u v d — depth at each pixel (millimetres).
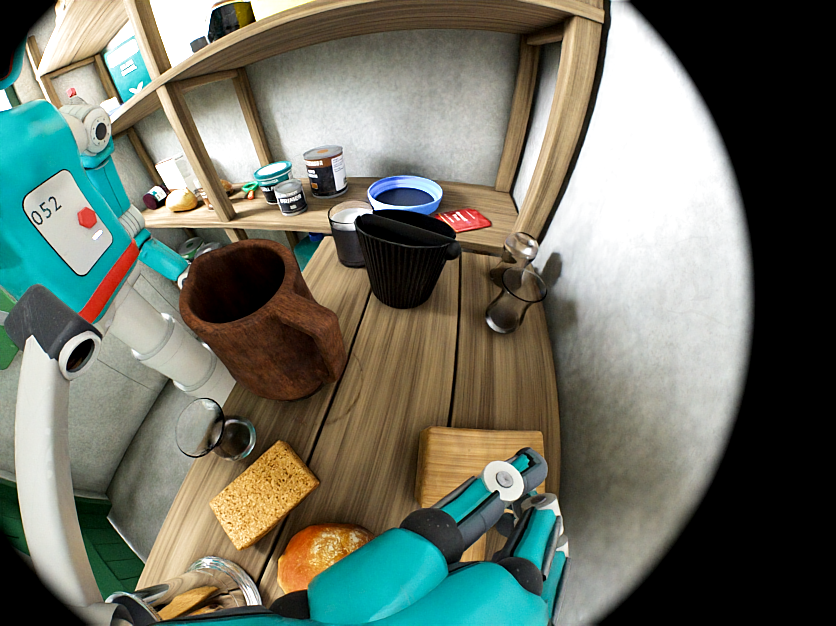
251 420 270
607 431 138
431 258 255
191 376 457
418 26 309
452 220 457
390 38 375
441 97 446
